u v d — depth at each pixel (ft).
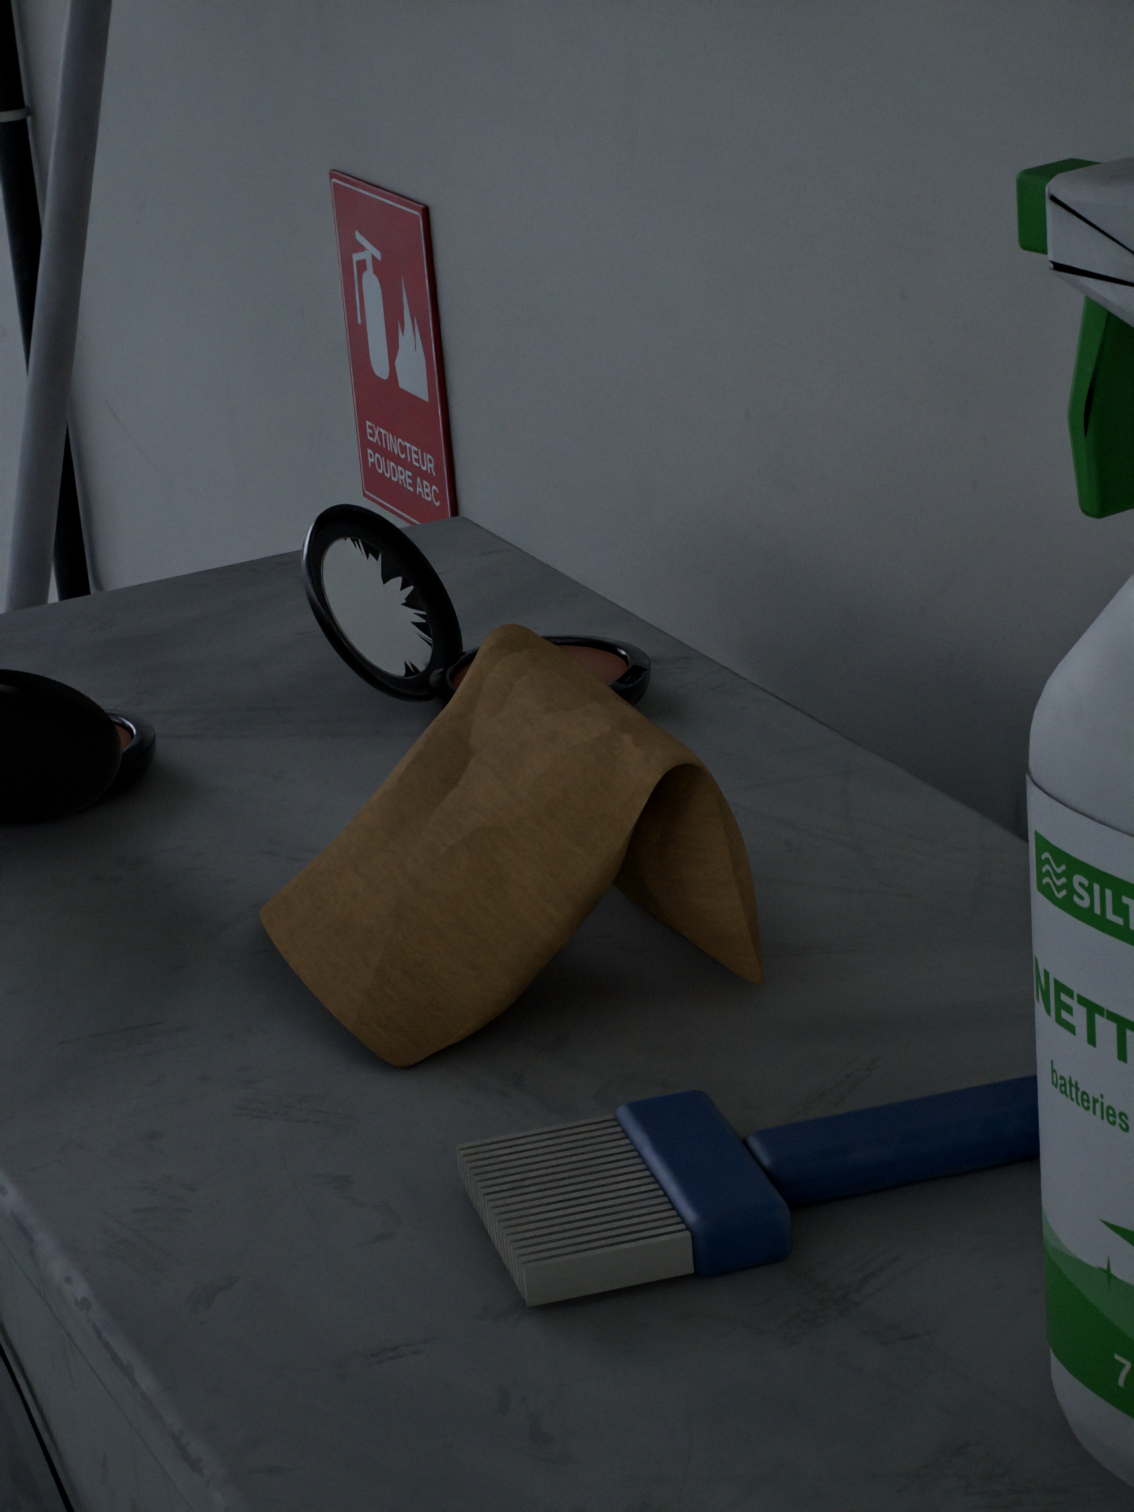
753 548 4.599
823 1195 2.760
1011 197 3.818
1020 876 3.343
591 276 4.873
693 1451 2.445
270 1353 2.619
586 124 4.776
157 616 4.311
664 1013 3.121
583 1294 2.646
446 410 5.476
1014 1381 2.497
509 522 5.351
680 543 4.803
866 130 4.077
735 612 4.692
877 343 4.168
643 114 4.607
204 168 6.300
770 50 4.247
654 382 4.763
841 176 4.156
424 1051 3.053
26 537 6.069
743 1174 2.717
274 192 5.988
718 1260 2.664
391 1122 2.963
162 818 3.669
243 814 3.661
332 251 5.793
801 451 4.411
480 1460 2.457
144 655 4.174
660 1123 2.810
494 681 3.293
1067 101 3.674
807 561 4.464
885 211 4.079
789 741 3.731
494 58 5.010
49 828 3.668
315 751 3.820
